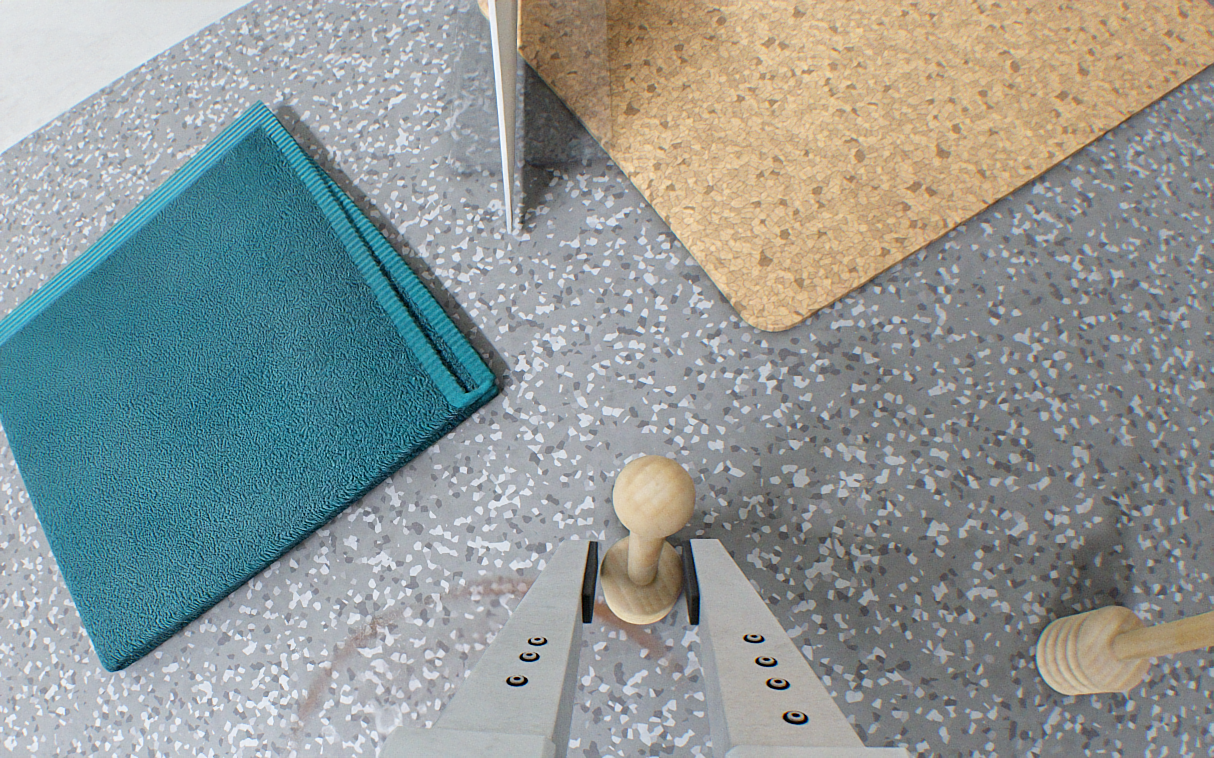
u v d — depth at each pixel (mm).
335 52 295
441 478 236
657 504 107
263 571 247
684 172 232
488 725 115
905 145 212
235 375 256
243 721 237
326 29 300
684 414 218
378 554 237
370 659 229
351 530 241
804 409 207
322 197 263
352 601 236
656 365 224
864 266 208
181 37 858
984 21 211
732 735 104
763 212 221
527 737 106
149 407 265
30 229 325
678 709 199
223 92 308
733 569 164
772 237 219
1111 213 189
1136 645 135
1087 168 194
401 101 278
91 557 256
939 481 191
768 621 137
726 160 229
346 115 284
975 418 192
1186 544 164
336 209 260
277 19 310
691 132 235
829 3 231
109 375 274
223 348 261
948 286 202
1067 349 186
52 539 264
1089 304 186
